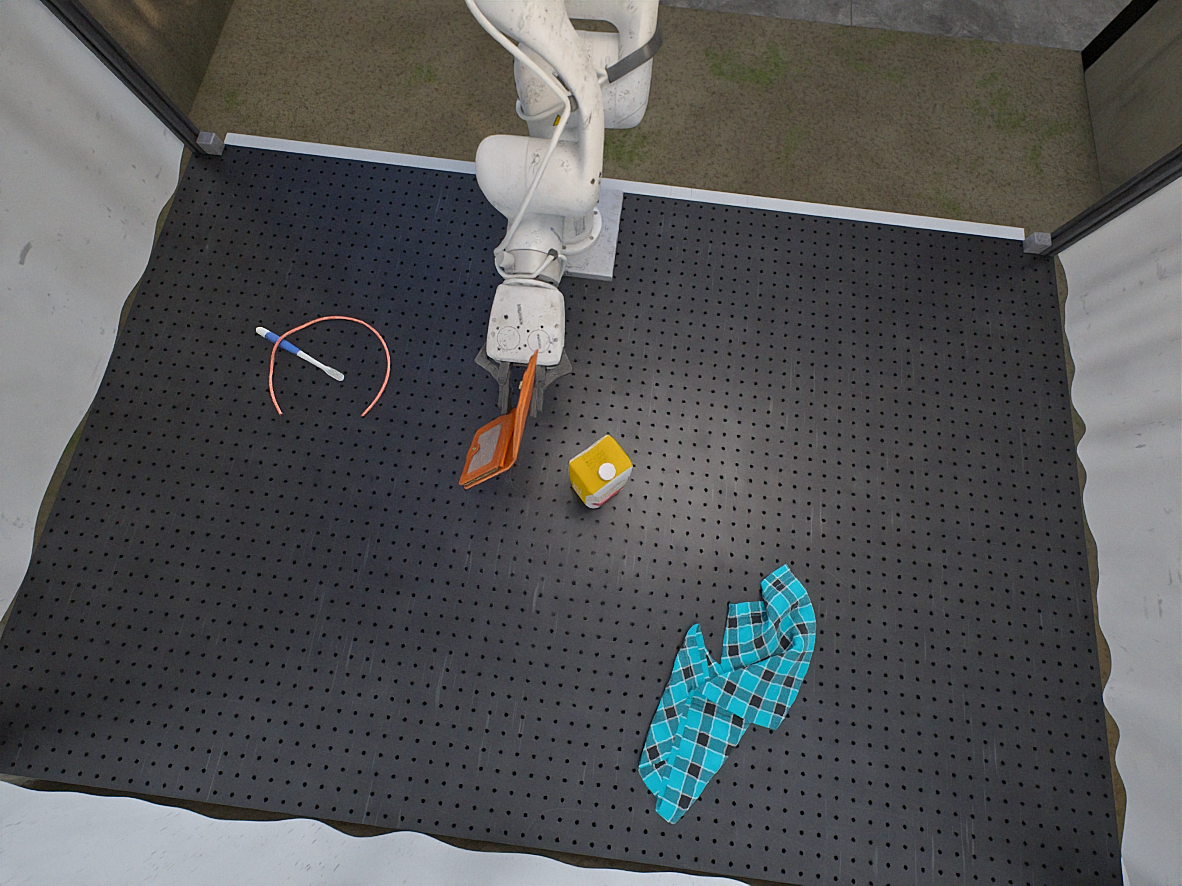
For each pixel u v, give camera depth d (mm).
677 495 746
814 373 798
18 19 624
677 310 830
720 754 652
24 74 636
